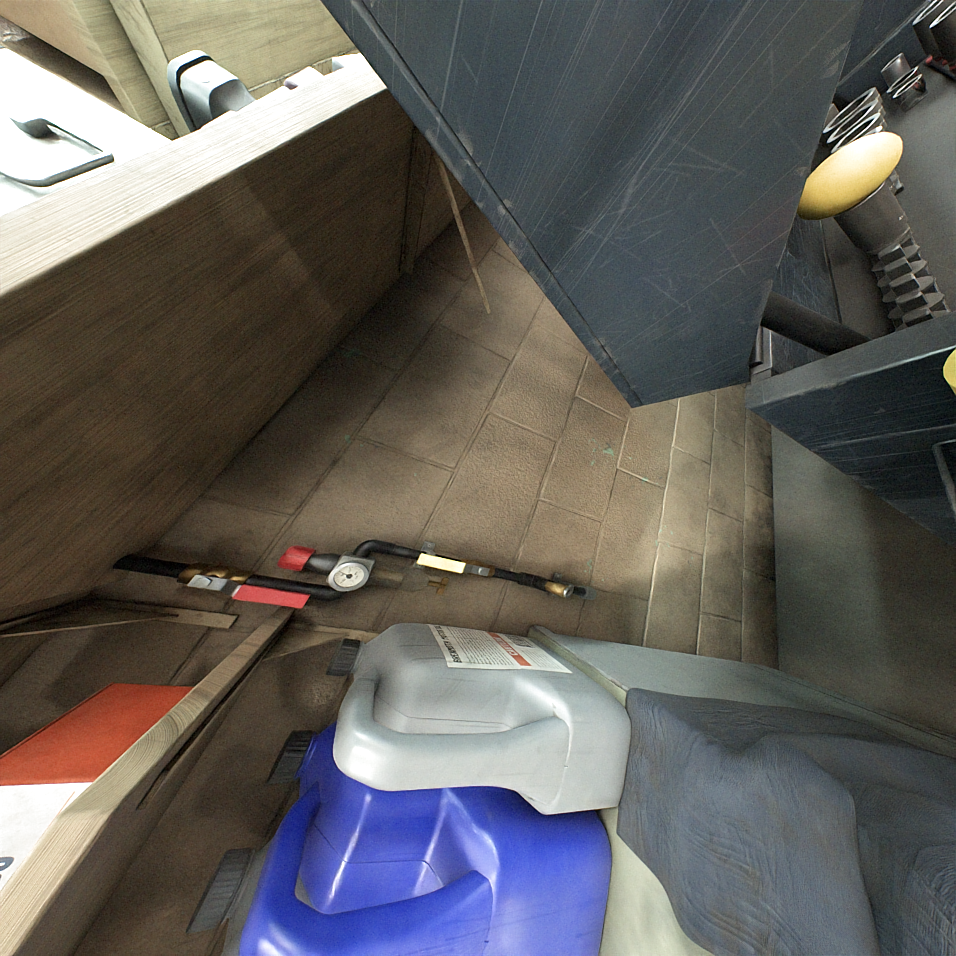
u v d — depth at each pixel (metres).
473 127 0.111
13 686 0.278
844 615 0.748
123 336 0.187
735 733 0.257
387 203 0.380
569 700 0.277
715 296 0.149
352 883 0.215
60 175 0.183
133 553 0.308
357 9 0.091
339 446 0.454
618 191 0.118
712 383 0.208
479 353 0.616
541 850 0.227
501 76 0.097
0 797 0.162
